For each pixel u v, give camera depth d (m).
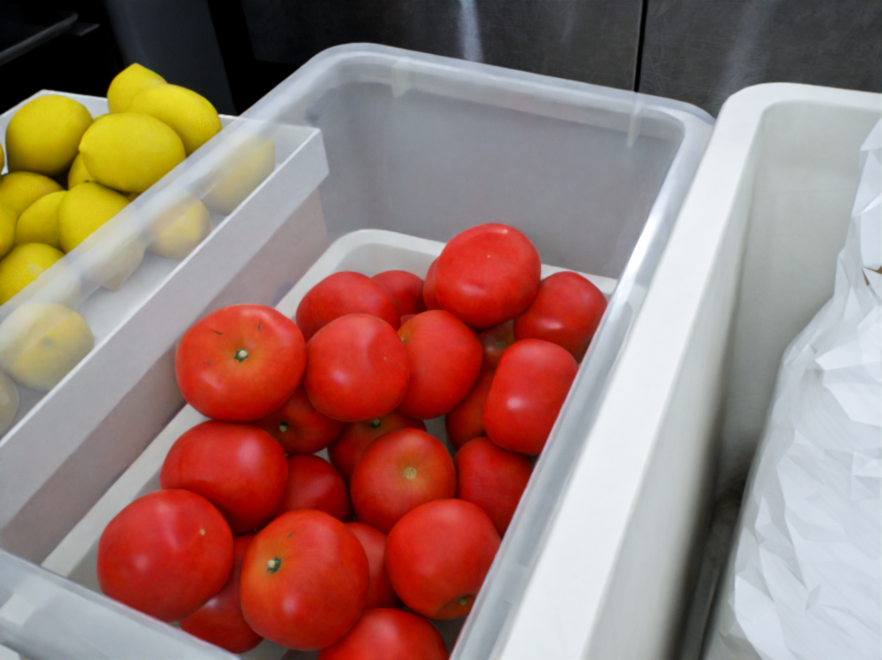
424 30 1.373
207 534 0.424
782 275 0.509
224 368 0.444
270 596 0.409
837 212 0.471
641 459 0.263
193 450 0.452
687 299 0.322
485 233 0.540
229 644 0.458
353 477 0.502
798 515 0.371
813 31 1.131
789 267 0.504
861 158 0.360
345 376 0.468
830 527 0.360
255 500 0.456
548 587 0.230
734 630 0.374
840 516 0.358
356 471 0.500
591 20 1.247
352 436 0.546
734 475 0.620
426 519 0.446
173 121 0.612
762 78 1.201
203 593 0.413
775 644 0.357
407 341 0.530
